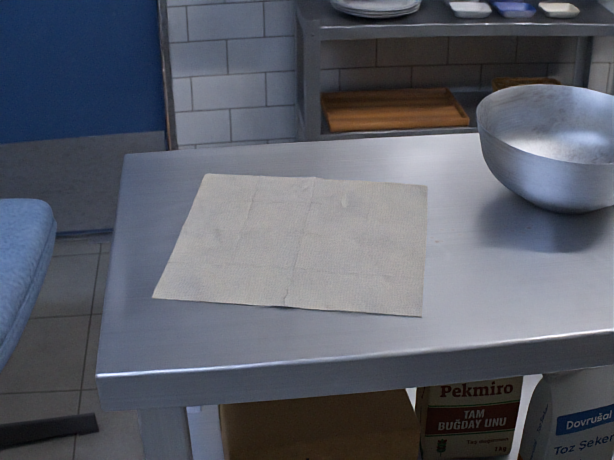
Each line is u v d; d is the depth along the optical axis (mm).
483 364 715
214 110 2378
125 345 707
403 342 709
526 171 829
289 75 2351
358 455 883
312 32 2035
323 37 2048
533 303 752
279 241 839
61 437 1862
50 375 2042
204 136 2414
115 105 2374
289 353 699
